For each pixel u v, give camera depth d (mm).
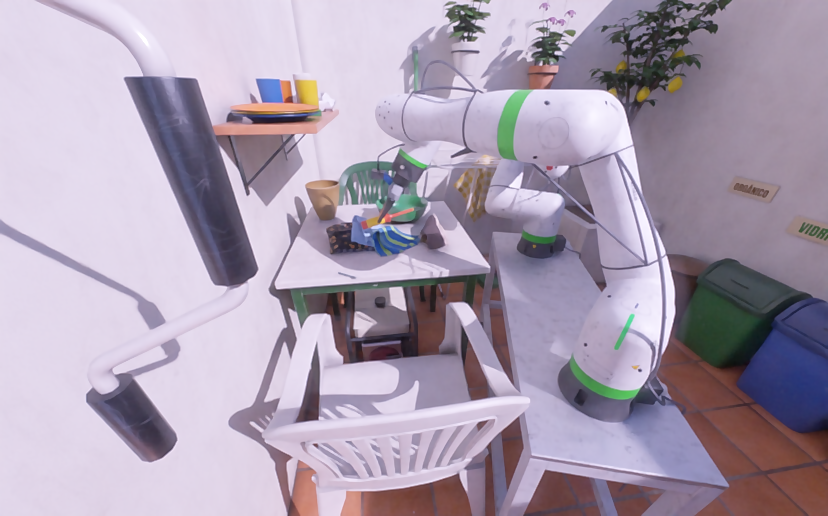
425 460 757
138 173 460
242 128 681
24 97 314
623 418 615
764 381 1307
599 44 1862
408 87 1839
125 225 429
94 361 191
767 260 1461
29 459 296
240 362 740
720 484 521
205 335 603
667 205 1941
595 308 599
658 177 1988
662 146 1946
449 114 618
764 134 1439
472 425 509
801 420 1202
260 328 875
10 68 303
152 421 227
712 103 1647
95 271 379
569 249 1261
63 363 334
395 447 788
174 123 123
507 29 1755
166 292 502
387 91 1835
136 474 418
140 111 120
